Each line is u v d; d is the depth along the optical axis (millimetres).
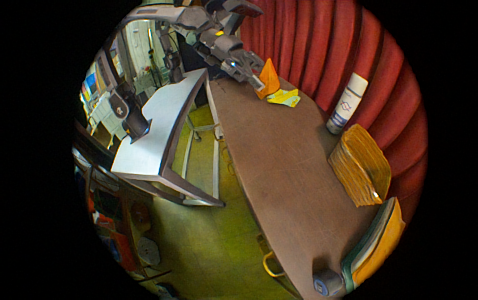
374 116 225
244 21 656
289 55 530
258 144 273
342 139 180
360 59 167
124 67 627
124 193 428
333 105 444
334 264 84
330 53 289
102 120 625
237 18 126
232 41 175
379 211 117
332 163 225
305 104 387
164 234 562
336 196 187
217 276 400
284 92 381
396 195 108
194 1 320
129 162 187
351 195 172
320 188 204
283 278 386
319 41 286
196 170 975
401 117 97
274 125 312
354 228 128
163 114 300
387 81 106
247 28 720
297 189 207
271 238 151
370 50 106
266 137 286
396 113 116
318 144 274
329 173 223
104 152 294
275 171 232
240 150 263
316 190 202
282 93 382
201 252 534
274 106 368
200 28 142
